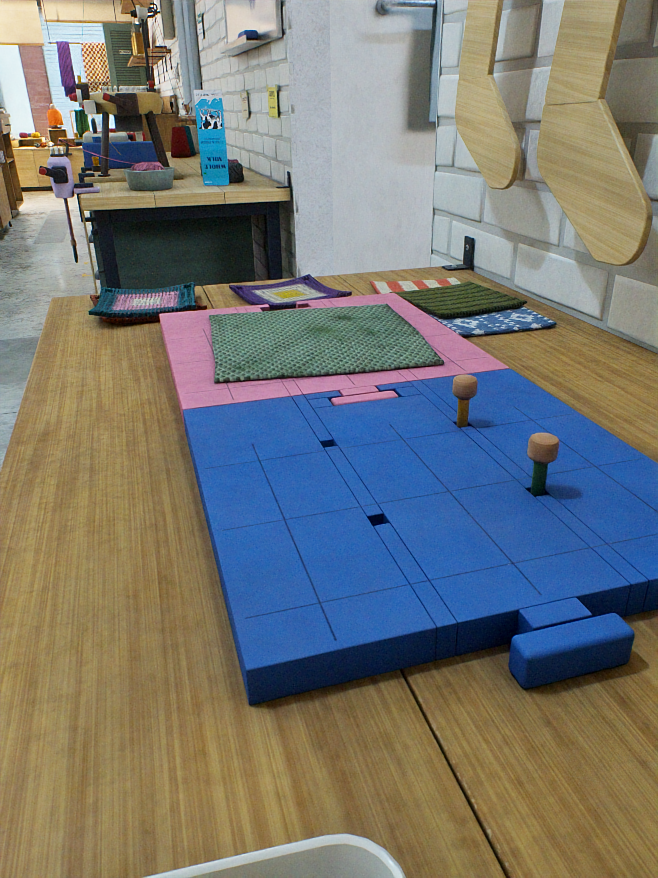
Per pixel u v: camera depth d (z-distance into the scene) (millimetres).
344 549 356
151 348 720
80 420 557
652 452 492
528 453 395
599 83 636
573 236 795
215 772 262
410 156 2277
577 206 685
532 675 291
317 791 254
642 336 707
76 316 833
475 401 529
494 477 422
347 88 2135
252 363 604
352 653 295
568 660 294
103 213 1969
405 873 227
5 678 307
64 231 5935
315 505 396
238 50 2379
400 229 2370
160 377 643
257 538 366
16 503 442
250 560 349
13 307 3707
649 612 339
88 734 279
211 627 334
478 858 231
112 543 399
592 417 547
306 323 711
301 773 261
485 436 474
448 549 355
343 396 546
